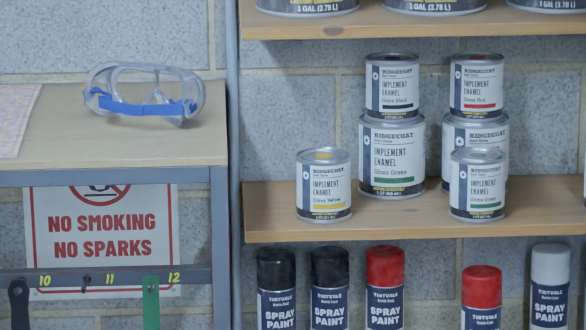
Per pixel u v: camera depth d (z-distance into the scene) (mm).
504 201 2661
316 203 2635
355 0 2629
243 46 2801
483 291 2735
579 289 2944
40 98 2702
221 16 2785
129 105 2496
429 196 2770
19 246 2880
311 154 2665
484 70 2702
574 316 2961
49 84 2788
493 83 2714
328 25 2538
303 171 2634
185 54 2800
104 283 2692
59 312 2919
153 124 2549
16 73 2798
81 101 2682
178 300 2918
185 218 2878
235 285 2895
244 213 2698
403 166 2738
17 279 2632
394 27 2536
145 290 2641
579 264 2931
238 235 2872
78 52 2791
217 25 2789
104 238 2881
